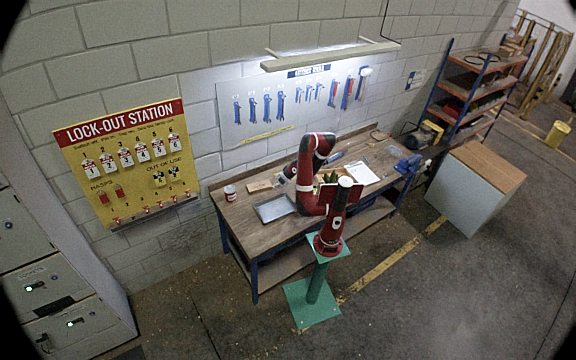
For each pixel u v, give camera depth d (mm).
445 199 3355
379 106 2962
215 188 2204
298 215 2106
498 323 2435
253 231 1962
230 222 2001
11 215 965
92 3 1083
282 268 2519
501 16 3491
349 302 2534
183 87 1588
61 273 1280
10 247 1024
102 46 1213
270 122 2082
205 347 2131
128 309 2119
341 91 2428
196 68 1567
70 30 1089
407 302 2570
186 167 1910
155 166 1757
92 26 1136
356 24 2081
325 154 1744
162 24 1319
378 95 2827
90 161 1453
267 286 2380
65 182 1465
